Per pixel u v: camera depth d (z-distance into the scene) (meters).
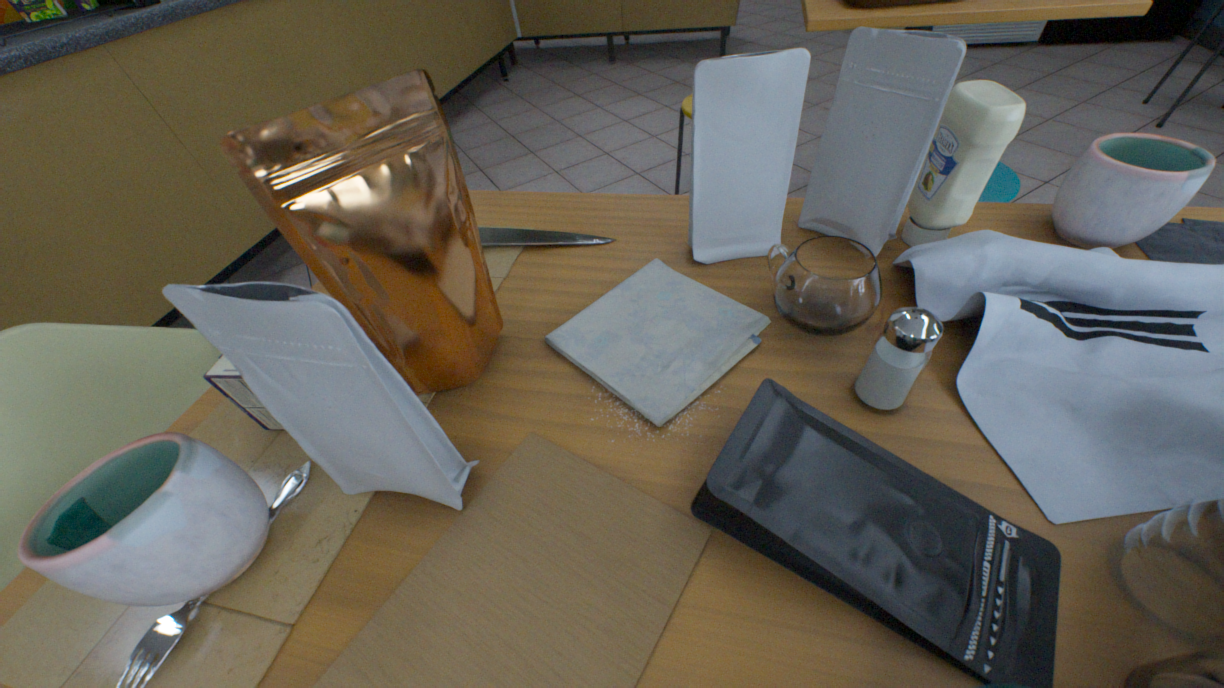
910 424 0.343
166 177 1.388
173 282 1.431
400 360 0.364
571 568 0.294
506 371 0.417
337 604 0.293
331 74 1.901
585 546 0.302
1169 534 0.277
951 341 0.393
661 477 0.332
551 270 0.515
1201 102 2.188
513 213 0.608
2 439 0.412
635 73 3.240
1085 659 0.241
